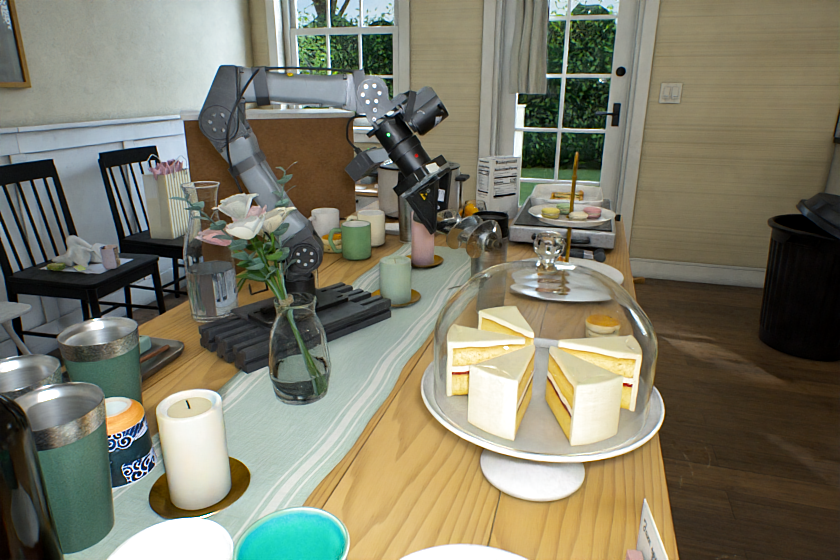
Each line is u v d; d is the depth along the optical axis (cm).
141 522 62.9
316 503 65.9
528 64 358.1
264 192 99.0
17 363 66.7
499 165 193.0
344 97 95.4
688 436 207.5
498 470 69.3
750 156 338.4
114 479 67.7
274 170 208.0
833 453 198.2
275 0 392.0
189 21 342.0
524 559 53.1
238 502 65.9
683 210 358.1
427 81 378.5
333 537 49.9
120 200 289.8
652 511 64.9
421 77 378.8
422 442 77.2
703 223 357.1
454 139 385.2
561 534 61.5
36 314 263.3
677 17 327.3
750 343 281.7
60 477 54.9
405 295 123.7
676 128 345.0
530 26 348.9
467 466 72.4
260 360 95.8
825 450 199.8
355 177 103.9
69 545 58.1
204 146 197.3
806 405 227.7
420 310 121.4
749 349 275.4
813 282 253.9
